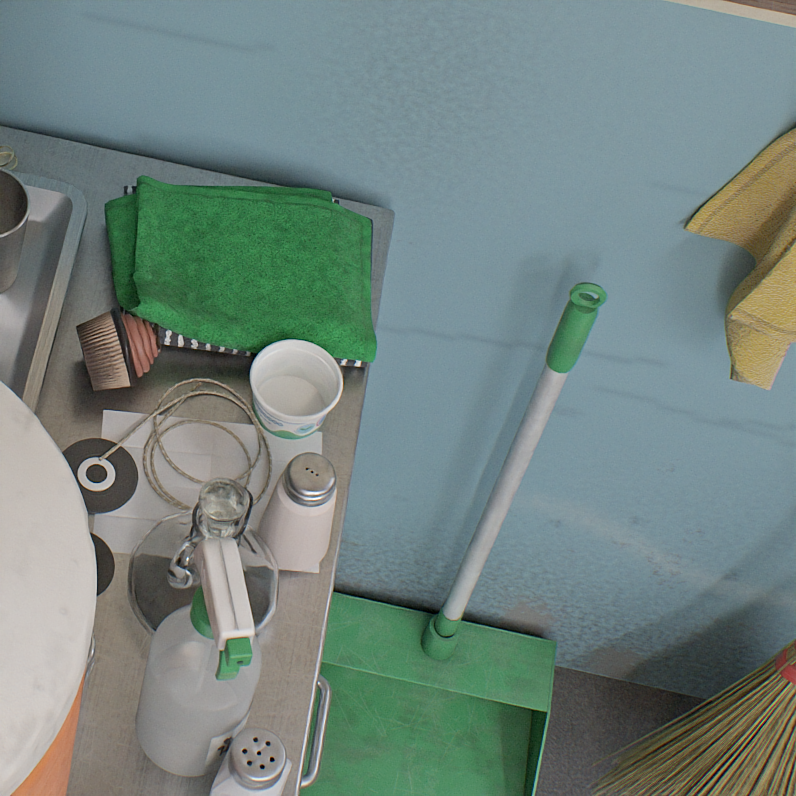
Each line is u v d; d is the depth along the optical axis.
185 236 1.976
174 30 1.953
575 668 2.691
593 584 2.533
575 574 2.524
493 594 2.594
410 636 2.596
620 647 2.631
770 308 1.950
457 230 2.090
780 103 1.876
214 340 1.911
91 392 1.918
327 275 1.964
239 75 1.982
